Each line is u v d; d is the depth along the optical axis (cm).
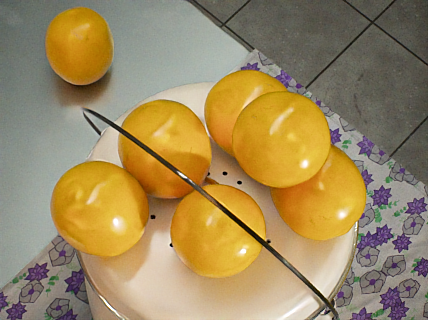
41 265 99.0
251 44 214.0
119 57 108.2
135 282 78.1
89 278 80.7
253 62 108.6
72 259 99.4
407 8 219.0
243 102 76.8
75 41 101.2
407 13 218.6
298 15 217.2
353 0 219.2
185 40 109.3
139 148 75.2
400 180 104.1
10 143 103.9
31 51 108.0
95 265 79.1
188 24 110.1
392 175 104.3
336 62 213.2
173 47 108.9
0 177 102.4
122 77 107.3
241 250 73.3
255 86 77.3
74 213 73.4
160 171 75.5
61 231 74.6
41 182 102.4
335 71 212.4
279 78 108.0
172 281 78.2
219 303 77.7
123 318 79.6
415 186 103.9
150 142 74.9
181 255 74.8
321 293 73.8
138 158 75.4
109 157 81.9
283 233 80.0
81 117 105.3
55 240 100.1
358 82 211.7
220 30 110.0
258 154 71.2
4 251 99.5
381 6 218.9
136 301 77.8
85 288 98.4
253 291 78.2
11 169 102.8
